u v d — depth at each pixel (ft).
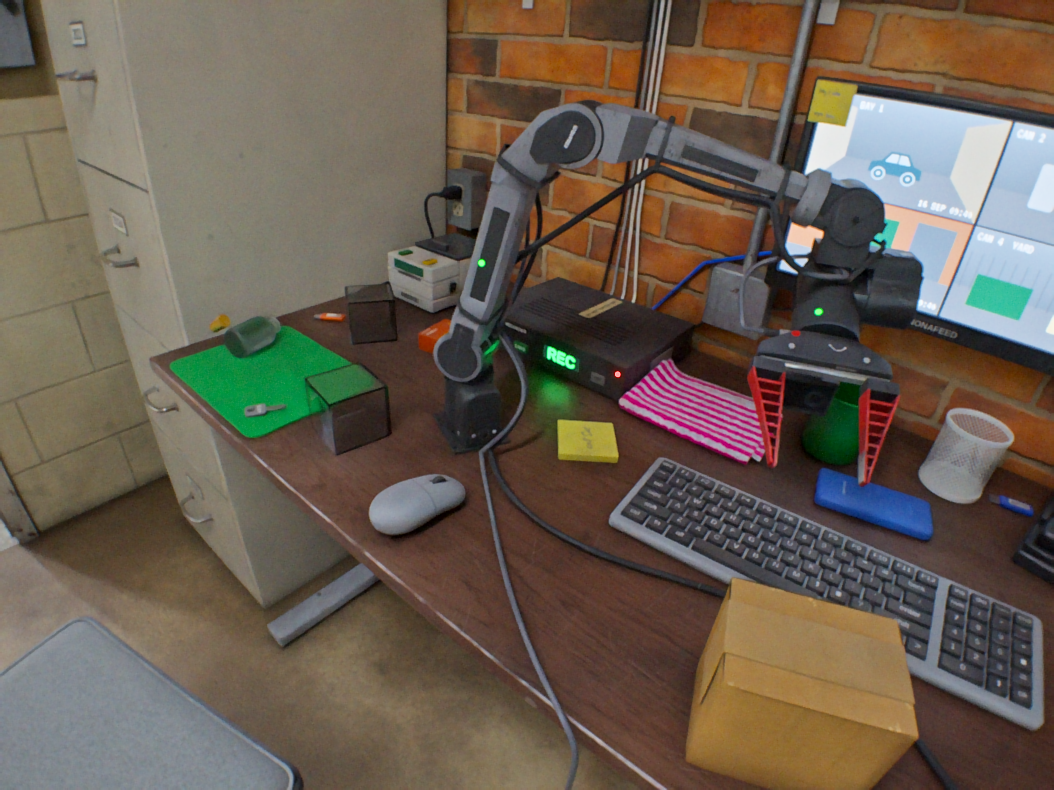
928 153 2.120
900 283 1.718
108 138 2.904
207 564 4.698
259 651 4.059
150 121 2.574
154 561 4.656
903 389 2.758
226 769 2.025
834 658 1.242
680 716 1.473
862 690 1.175
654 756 1.376
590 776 3.500
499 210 1.964
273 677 3.895
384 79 3.485
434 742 3.618
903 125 2.139
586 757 3.606
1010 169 1.965
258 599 4.379
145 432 5.266
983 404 2.543
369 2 3.197
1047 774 1.323
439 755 3.547
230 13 2.653
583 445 2.447
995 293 2.142
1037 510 2.294
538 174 1.830
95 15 2.484
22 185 3.795
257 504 3.955
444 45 3.725
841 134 2.295
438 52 3.711
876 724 1.106
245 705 3.690
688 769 1.351
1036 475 2.488
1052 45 1.922
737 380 3.116
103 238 3.637
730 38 2.669
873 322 1.795
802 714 1.148
